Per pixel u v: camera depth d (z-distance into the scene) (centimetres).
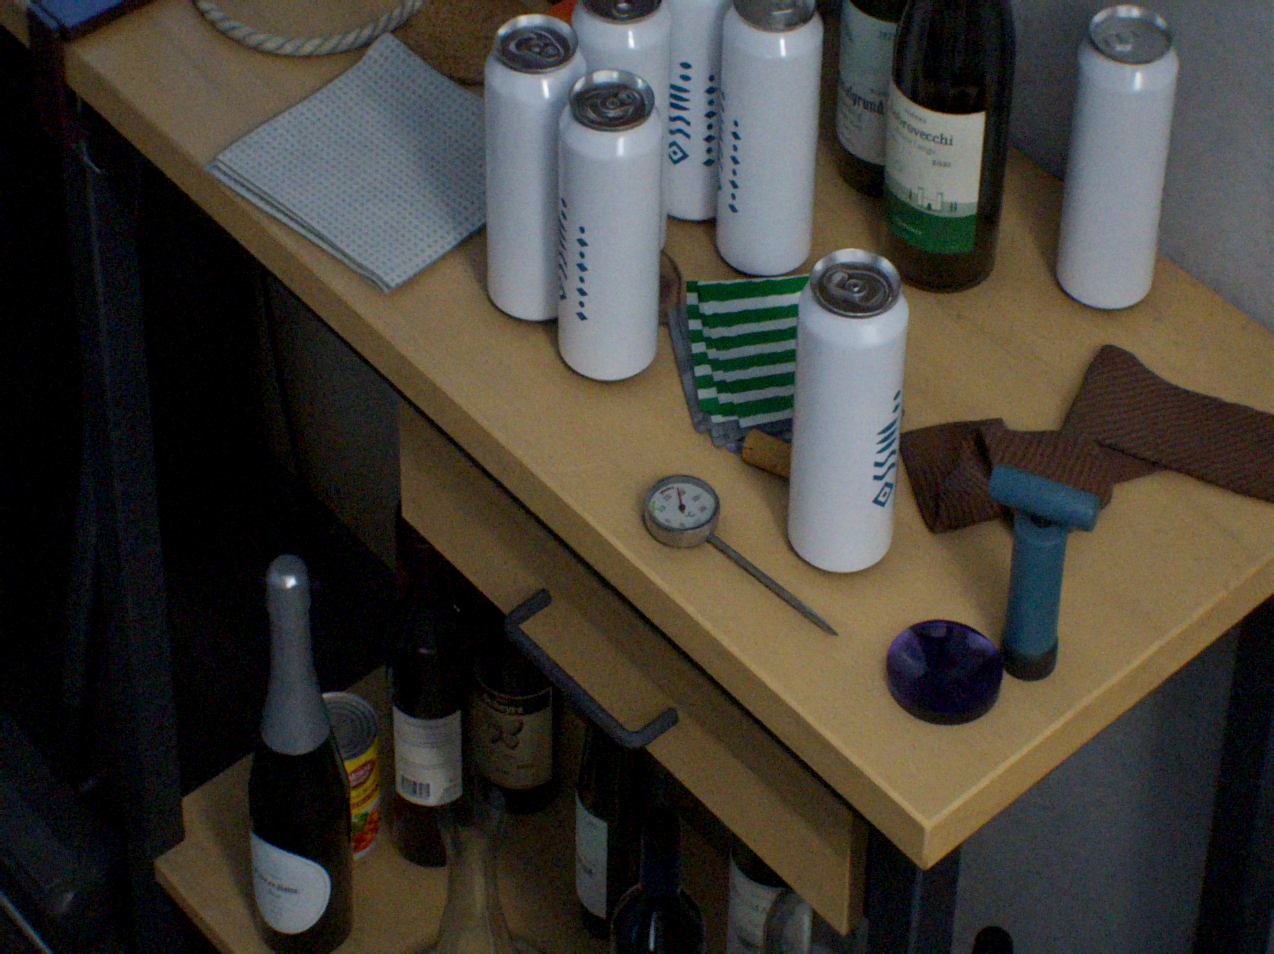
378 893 284.8
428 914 283.3
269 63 235.0
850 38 220.4
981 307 217.7
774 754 202.9
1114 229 213.4
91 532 296.1
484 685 284.4
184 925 293.5
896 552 201.3
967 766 189.0
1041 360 214.1
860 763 189.1
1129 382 210.9
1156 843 246.2
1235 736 223.1
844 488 195.4
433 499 225.4
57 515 320.3
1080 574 200.3
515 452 207.1
